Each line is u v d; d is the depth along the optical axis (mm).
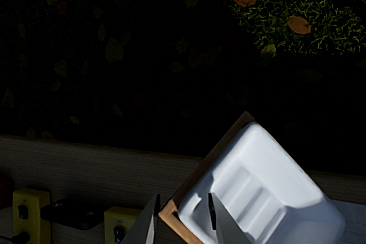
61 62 1435
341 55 986
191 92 1230
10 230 596
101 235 514
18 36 1514
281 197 239
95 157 503
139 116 1247
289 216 243
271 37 1097
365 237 365
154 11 1257
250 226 230
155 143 1291
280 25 1082
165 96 1252
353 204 366
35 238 530
